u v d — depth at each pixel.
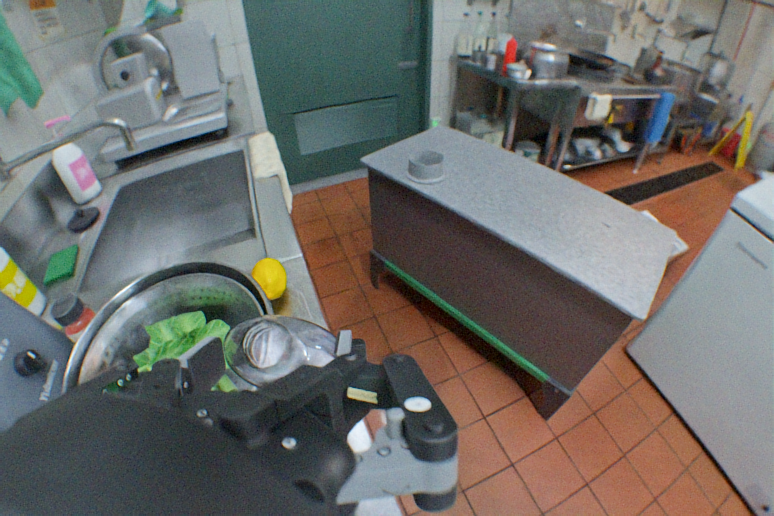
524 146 1.946
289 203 0.818
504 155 1.193
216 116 0.924
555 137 1.856
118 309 0.373
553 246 0.835
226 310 0.431
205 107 0.986
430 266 1.234
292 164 2.204
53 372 0.348
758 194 0.695
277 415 0.083
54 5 0.725
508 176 1.084
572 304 0.827
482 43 1.818
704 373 0.914
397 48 1.929
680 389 1.020
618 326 0.741
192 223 0.968
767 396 0.690
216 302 0.430
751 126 2.630
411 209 1.146
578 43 2.165
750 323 0.735
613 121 1.932
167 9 1.085
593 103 1.655
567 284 0.810
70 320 0.361
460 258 1.085
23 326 0.320
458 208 0.956
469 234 0.998
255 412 0.076
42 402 0.313
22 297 0.428
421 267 1.281
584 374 0.904
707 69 2.359
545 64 1.515
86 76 0.964
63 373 0.367
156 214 0.896
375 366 0.133
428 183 1.046
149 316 0.426
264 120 1.830
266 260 0.483
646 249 0.818
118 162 0.887
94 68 0.822
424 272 1.283
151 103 0.873
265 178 0.752
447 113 2.262
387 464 0.076
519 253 0.887
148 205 0.868
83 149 0.912
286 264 0.548
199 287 0.423
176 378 0.104
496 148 1.234
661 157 2.524
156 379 0.098
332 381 0.108
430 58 1.936
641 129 2.385
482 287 1.075
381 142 2.354
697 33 2.472
